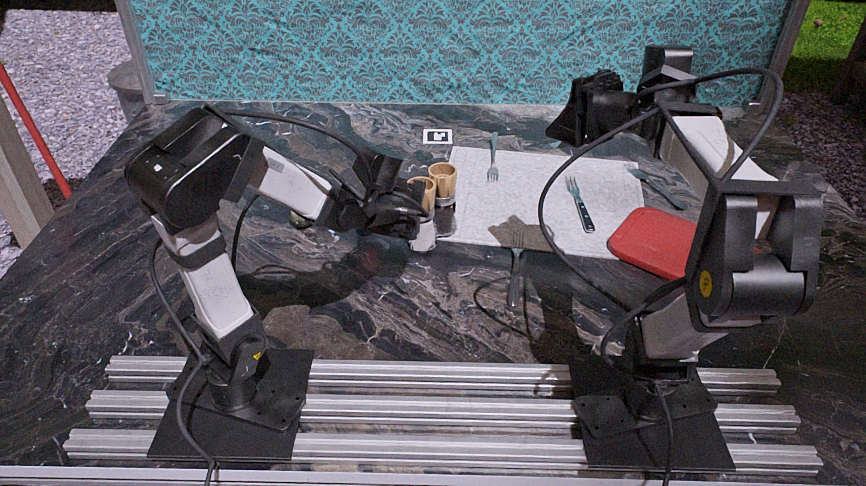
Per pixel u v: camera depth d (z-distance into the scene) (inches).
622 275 47.44
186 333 34.60
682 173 28.68
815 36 160.04
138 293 45.70
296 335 42.53
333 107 68.91
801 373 40.18
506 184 56.80
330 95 69.28
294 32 65.01
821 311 44.55
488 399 37.00
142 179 26.56
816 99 134.18
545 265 48.30
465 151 61.34
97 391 37.38
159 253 49.25
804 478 34.49
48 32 162.68
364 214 35.57
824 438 36.47
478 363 39.13
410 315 44.04
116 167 59.07
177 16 64.30
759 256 24.00
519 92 68.54
